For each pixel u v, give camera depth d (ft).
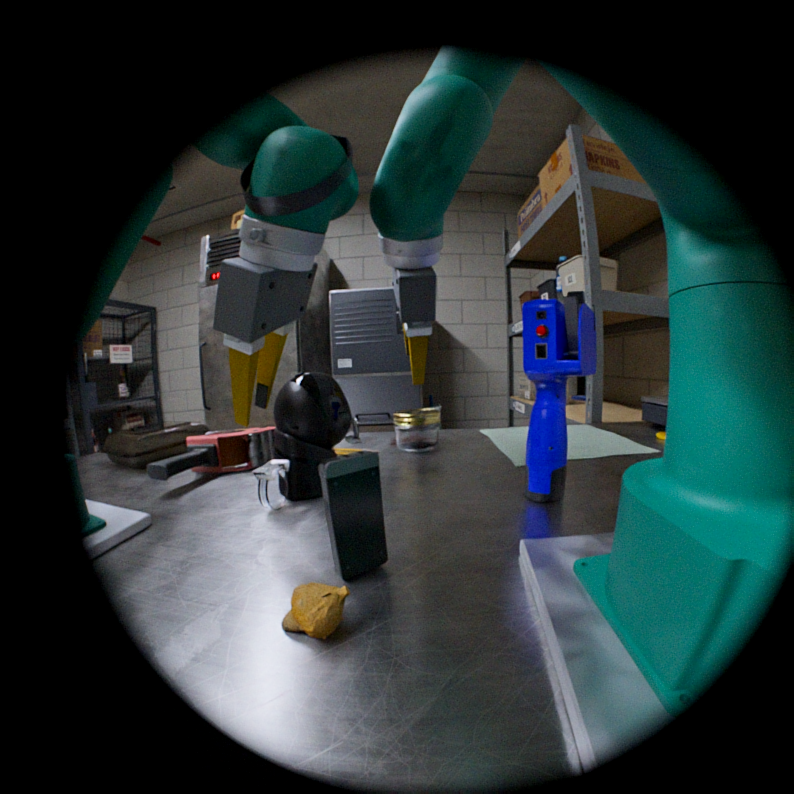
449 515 1.062
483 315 8.405
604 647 0.421
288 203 0.636
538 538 0.881
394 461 1.713
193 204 6.164
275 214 0.653
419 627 0.561
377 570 0.755
